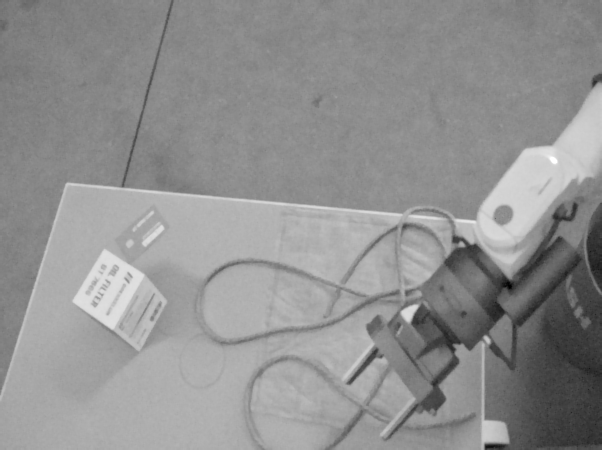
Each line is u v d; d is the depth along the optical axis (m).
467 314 0.639
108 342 0.891
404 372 0.666
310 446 0.791
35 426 0.855
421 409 0.669
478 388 0.790
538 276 0.622
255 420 0.815
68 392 0.868
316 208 0.931
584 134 0.636
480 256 0.654
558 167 0.615
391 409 0.794
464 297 0.640
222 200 0.961
